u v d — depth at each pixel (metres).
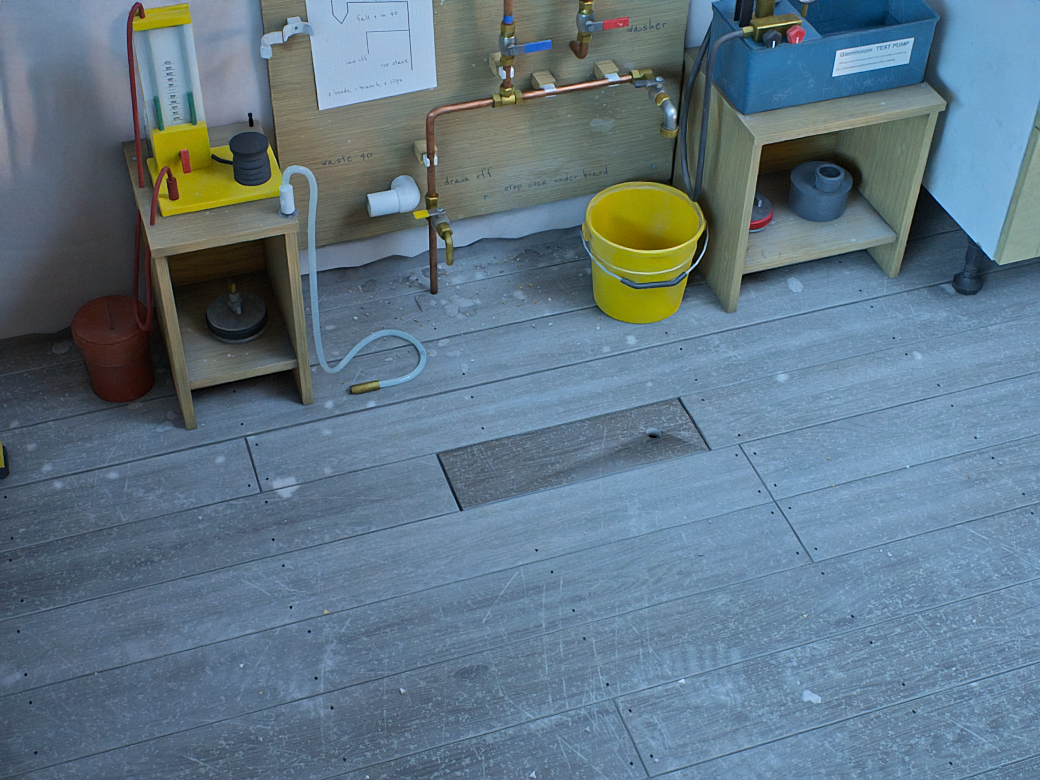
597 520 2.428
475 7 2.524
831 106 2.608
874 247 2.931
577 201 2.906
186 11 2.234
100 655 2.214
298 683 2.185
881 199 2.867
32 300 2.641
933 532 2.423
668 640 2.254
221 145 2.486
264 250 2.680
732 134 2.626
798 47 2.519
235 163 2.365
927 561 2.377
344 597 2.303
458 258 2.919
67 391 2.627
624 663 2.221
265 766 2.082
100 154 2.495
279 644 2.235
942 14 2.688
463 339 2.747
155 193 2.287
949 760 2.109
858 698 2.183
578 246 2.958
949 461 2.541
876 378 2.690
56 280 2.630
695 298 2.846
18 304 2.637
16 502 2.433
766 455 2.543
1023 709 2.174
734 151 2.633
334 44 2.480
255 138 2.365
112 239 2.613
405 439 2.556
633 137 2.822
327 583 2.322
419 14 2.494
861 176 2.921
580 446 2.552
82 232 2.583
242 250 2.683
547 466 2.516
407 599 2.302
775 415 2.615
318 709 2.152
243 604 2.289
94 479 2.474
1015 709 2.174
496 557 2.367
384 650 2.231
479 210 2.816
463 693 2.177
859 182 2.933
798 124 2.564
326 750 2.102
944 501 2.473
